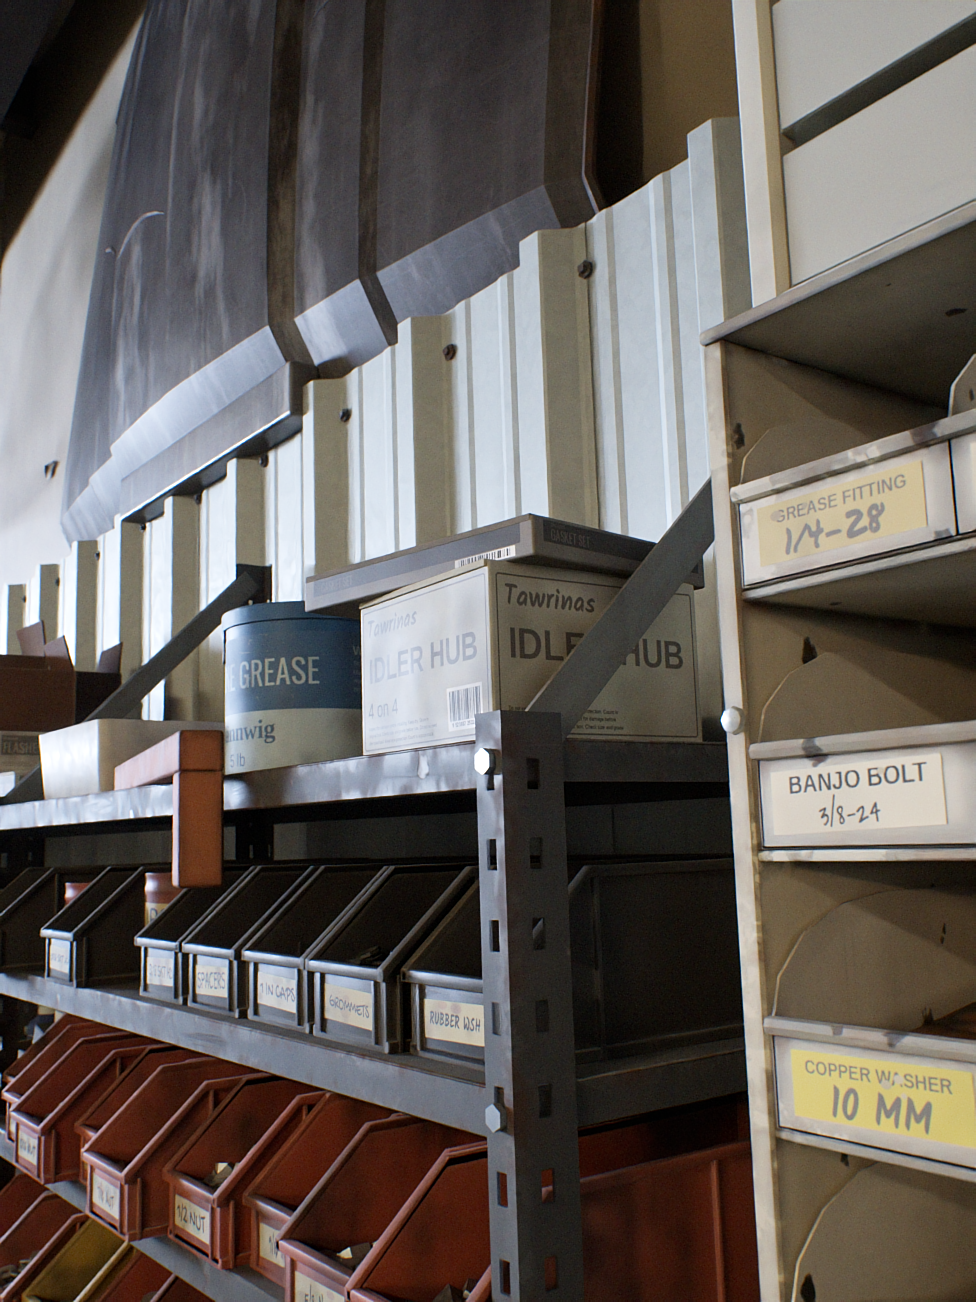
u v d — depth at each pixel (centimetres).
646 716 68.3
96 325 237.6
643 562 66.5
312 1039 73.1
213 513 184.4
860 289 46.8
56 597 243.9
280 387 158.7
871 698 53.0
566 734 61.3
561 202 125.4
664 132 130.6
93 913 106.0
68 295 297.5
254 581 153.5
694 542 69.0
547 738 60.2
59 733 125.7
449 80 140.0
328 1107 83.7
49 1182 100.5
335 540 151.7
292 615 108.1
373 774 68.3
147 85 210.8
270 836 148.5
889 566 43.9
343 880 87.4
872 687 53.2
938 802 41.6
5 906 127.7
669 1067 62.4
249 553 170.3
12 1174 127.2
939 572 45.0
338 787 71.4
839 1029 43.6
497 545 64.9
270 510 168.2
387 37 150.9
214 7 185.2
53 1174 100.7
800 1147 47.0
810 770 46.1
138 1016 93.9
